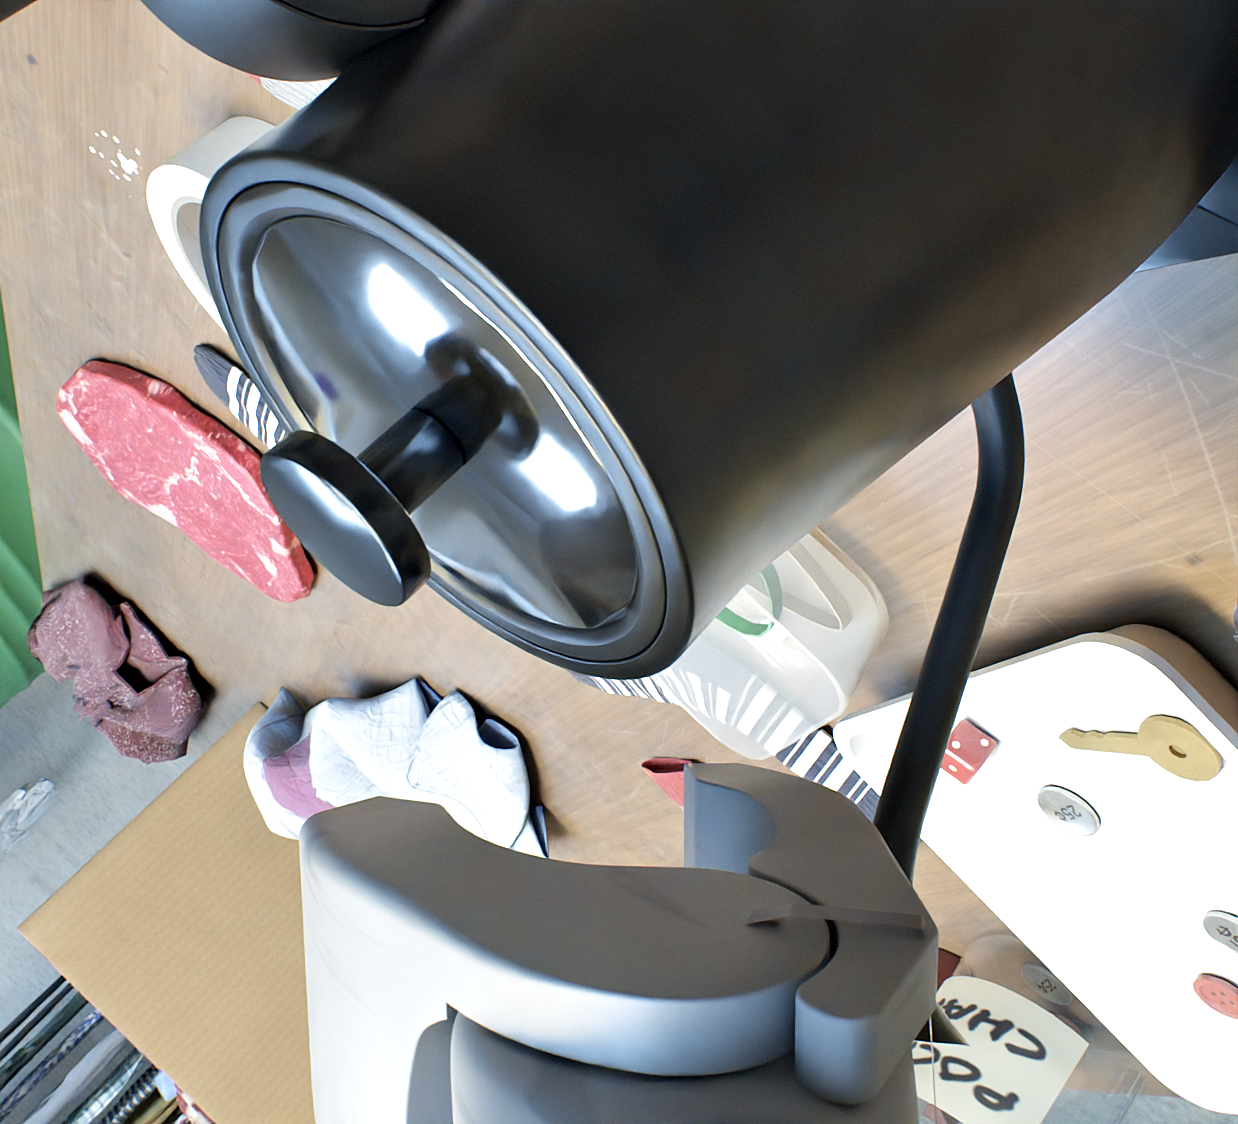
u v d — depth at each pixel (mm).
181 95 616
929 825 559
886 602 522
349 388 232
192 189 578
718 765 298
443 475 219
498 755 878
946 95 204
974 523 289
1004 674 452
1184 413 371
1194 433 373
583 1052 190
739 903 213
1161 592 422
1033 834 558
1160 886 524
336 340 223
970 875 560
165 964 1211
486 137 187
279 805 1110
